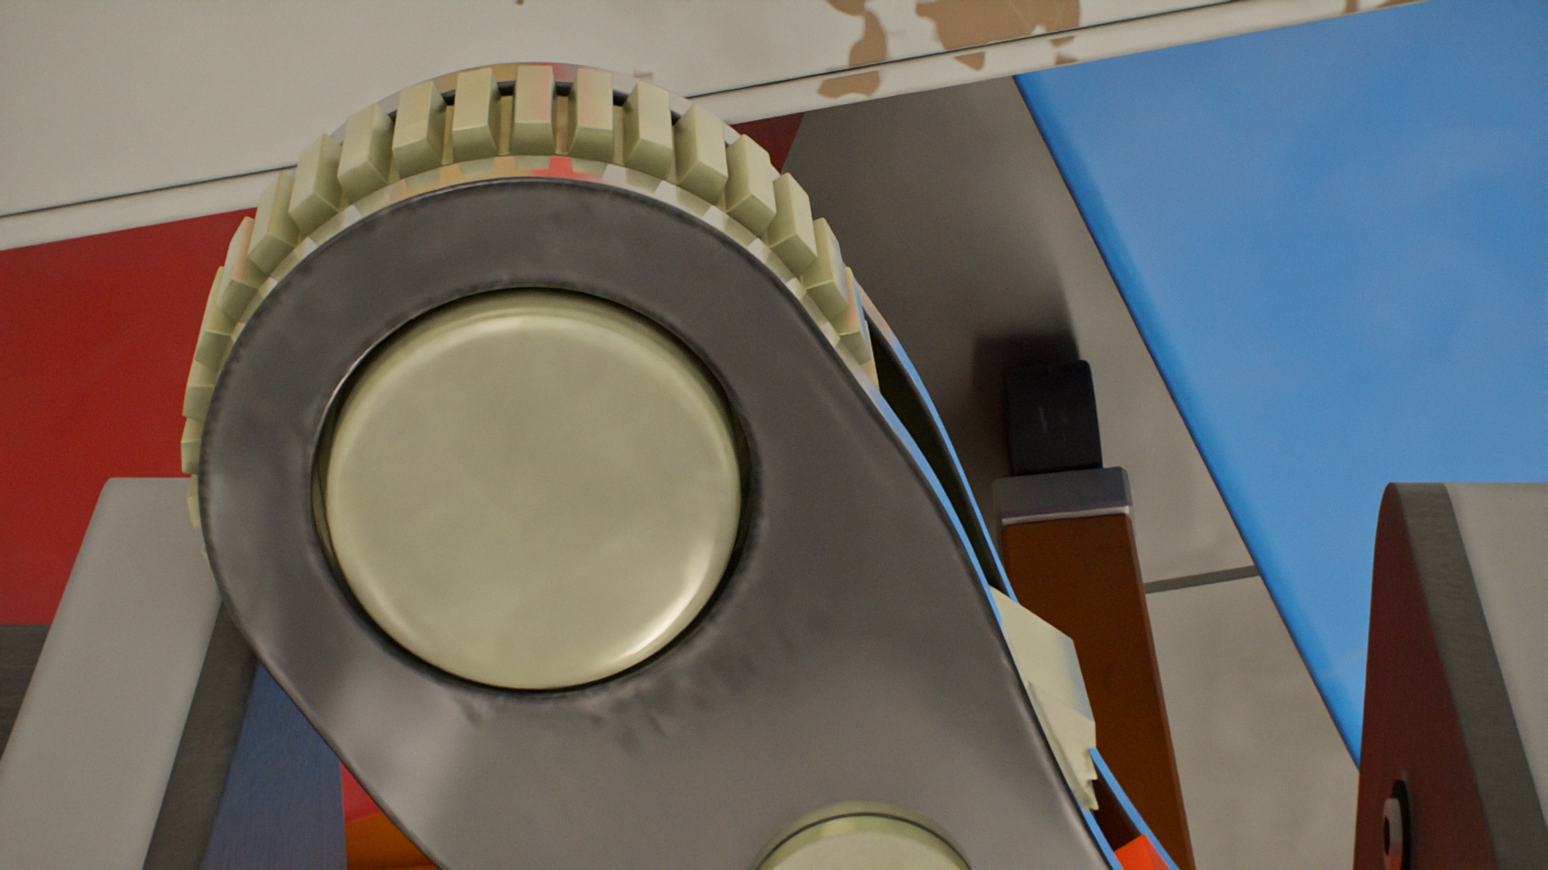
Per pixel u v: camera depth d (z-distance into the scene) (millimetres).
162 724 118
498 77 123
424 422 115
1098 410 1129
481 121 117
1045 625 129
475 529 117
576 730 120
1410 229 616
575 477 116
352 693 120
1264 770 1174
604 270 115
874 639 120
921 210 1106
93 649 122
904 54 313
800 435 117
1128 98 609
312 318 115
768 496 118
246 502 117
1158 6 311
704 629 119
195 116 316
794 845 121
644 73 314
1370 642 137
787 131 1001
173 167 318
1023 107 1093
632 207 114
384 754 121
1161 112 609
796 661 120
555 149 117
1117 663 964
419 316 117
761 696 120
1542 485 131
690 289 115
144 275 622
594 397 115
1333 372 626
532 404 115
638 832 122
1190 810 1179
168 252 621
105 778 115
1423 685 124
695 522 117
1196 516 1142
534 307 115
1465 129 610
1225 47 605
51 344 627
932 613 119
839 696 120
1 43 314
